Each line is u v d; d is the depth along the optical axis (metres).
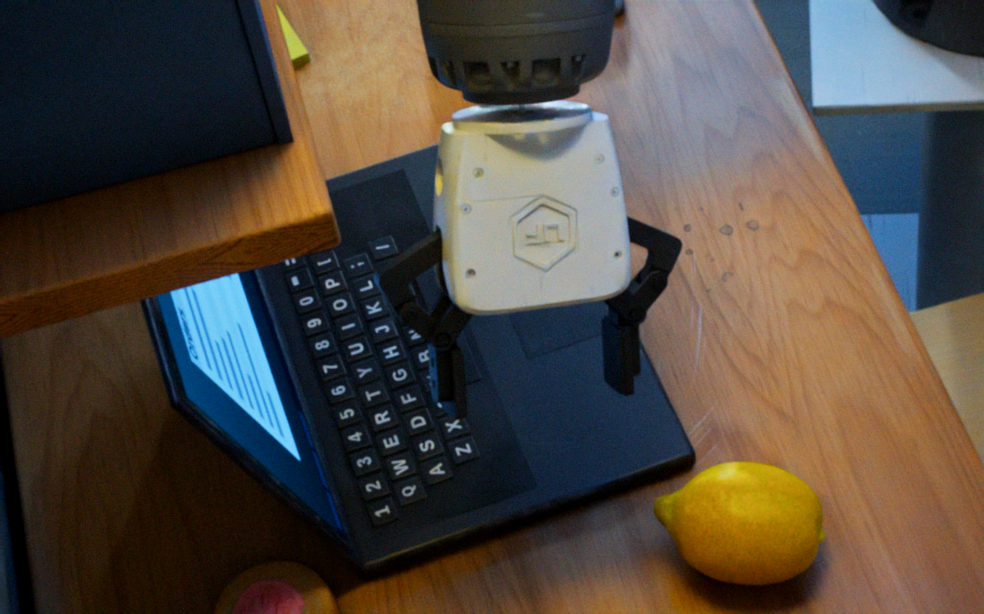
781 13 2.705
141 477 1.462
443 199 1.173
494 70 1.134
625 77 1.636
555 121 1.153
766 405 1.432
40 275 0.849
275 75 0.851
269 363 1.422
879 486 1.381
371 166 1.591
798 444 1.409
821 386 1.435
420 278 1.516
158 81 0.837
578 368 1.451
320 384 1.471
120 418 1.496
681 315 1.488
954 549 1.346
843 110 1.793
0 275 0.851
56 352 1.540
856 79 1.806
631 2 1.685
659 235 1.217
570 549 1.382
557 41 1.130
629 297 1.212
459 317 1.187
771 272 1.501
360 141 1.630
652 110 1.611
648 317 1.490
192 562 1.414
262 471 1.281
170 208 0.862
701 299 1.494
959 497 1.368
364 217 1.560
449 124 1.191
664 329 1.482
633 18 1.674
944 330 1.800
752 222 1.531
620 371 1.220
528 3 1.119
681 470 1.408
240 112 0.858
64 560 1.428
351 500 1.408
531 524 1.398
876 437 1.405
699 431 1.426
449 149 1.164
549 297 1.183
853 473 1.390
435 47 1.153
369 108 1.651
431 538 1.382
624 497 1.401
